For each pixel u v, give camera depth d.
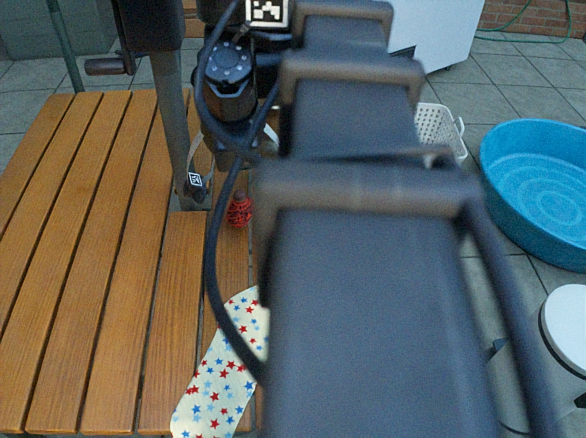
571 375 0.899
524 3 3.079
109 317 0.587
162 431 0.487
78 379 0.522
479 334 0.083
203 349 0.561
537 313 1.012
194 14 3.012
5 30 2.486
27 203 0.734
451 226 0.103
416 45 2.257
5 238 0.676
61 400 0.501
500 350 1.199
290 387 0.074
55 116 0.926
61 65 2.597
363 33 0.189
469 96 2.481
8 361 0.530
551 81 2.704
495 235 0.092
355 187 0.102
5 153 1.969
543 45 3.132
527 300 1.493
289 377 0.075
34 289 0.611
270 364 0.078
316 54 0.153
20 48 2.591
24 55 2.632
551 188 1.921
